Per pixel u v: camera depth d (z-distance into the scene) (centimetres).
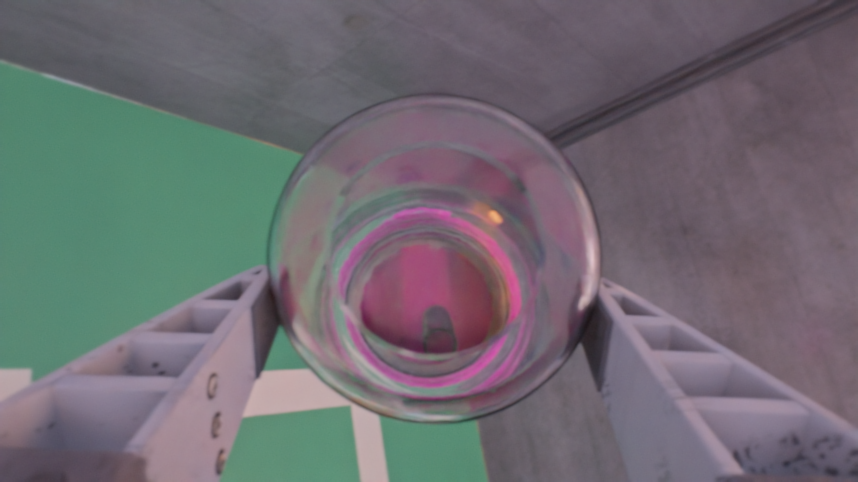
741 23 58.1
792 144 58.2
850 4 55.2
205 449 10.0
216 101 54.8
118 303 46.0
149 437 8.0
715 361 10.8
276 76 52.9
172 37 46.1
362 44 50.8
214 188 56.3
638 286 65.3
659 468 9.8
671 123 65.5
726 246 60.5
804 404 9.5
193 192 54.4
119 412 9.4
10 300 40.6
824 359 54.4
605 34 55.7
